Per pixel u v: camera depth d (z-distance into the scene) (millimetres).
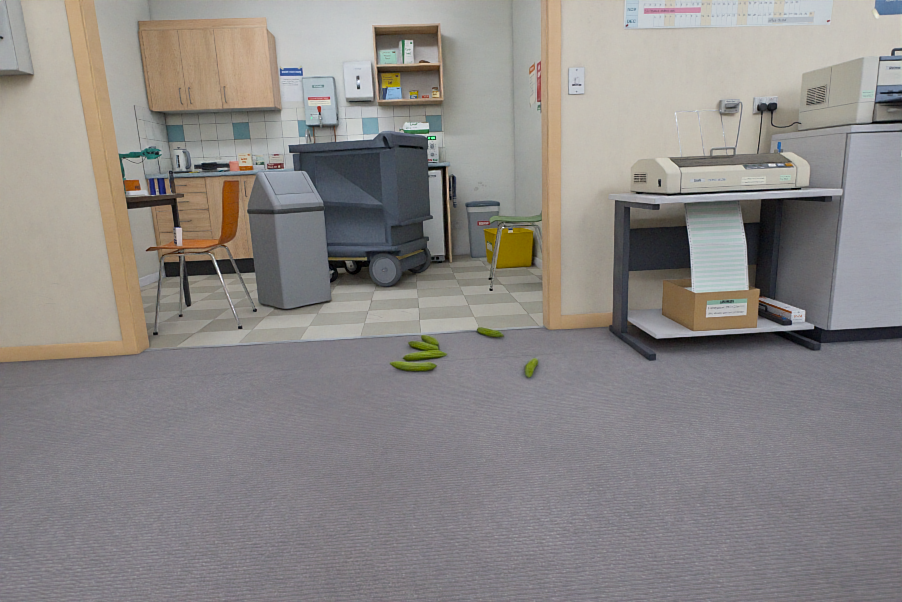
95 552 1248
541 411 1886
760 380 2072
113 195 2600
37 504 1452
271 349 2733
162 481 1540
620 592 1062
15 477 1597
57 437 1848
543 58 2649
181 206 4957
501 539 1232
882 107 2266
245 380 2312
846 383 2010
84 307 2701
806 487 1379
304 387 2204
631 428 1733
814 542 1178
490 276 4306
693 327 2339
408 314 3320
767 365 2223
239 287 4453
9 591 1137
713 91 2681
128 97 4660
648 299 2877
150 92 4981
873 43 2683
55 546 1276
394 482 1483
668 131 2706
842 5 2637
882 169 2260
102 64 2565
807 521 1248
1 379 2460
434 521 1307
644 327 2440
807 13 2632
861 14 2651
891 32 2677
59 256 2645
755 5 2611
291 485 1490
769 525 1240
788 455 1533
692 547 1179
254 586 1121
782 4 2616
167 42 4903
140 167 4801
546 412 1876
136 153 3452
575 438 1684
